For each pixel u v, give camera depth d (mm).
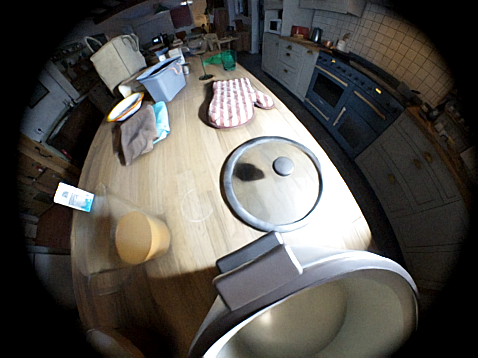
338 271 69
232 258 120
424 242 496
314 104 1454
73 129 1040
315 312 127
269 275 74
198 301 176
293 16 1027
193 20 4298
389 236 912
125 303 153
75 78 1016
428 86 408
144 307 157
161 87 374
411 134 536
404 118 546
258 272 75
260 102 374
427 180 478
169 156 319
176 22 4157
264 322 127
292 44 1217
